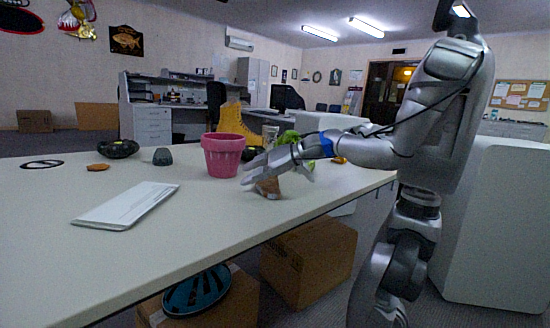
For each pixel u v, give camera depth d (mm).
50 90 4458
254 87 6999
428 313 1252
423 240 549
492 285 1280
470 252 1252
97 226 453
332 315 1189
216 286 910
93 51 4757
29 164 738
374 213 2322
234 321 941
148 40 5365
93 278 343
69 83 4618
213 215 541
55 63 4425
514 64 5028
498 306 1303
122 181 677
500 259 1245
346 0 4158
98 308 307
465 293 1306
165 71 5460
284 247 1220
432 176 510
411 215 570
